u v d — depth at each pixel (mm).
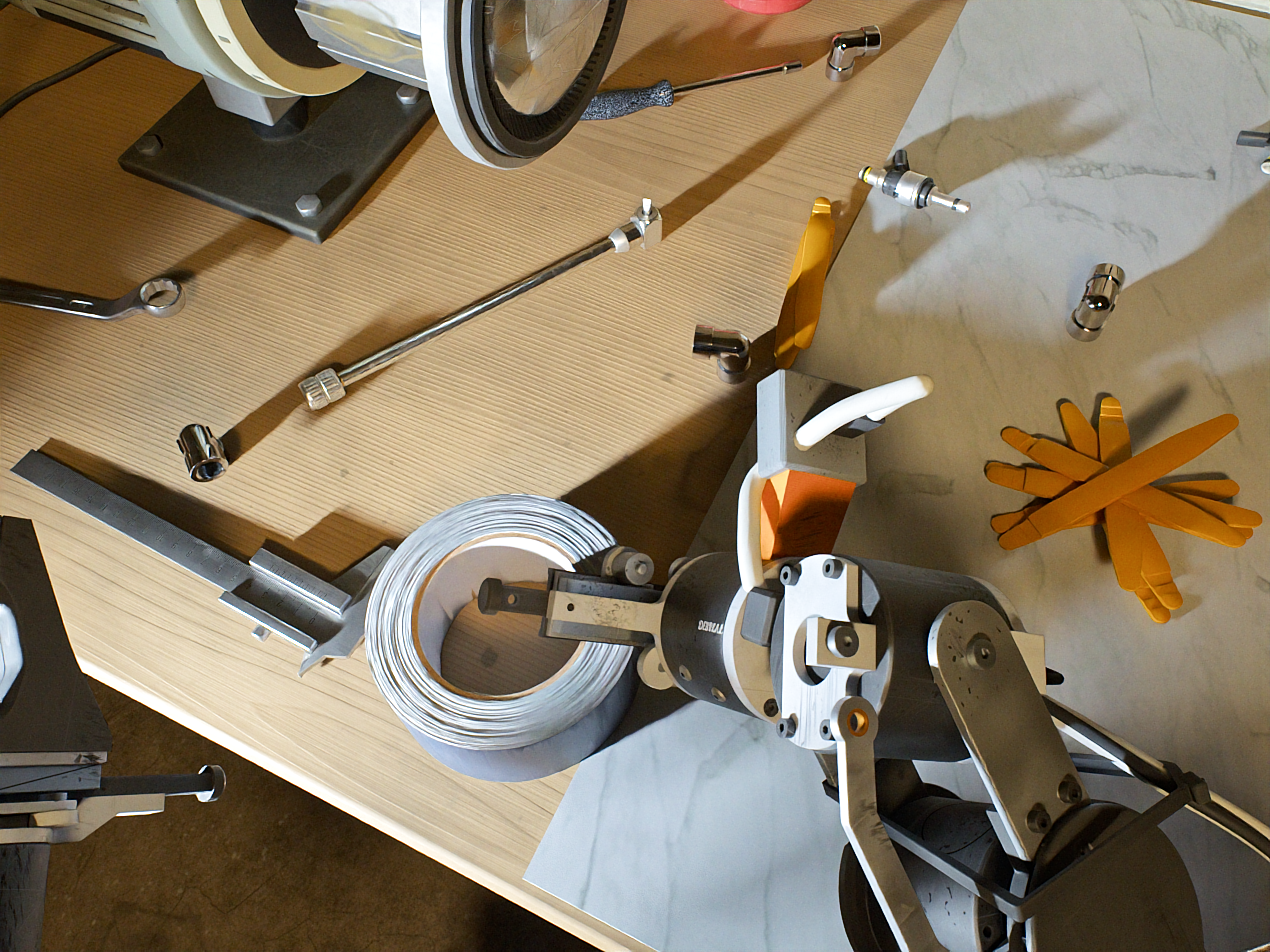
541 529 474
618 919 430
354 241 644
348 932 1259
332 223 642
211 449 526
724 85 707
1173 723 469
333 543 531
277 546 531
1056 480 525
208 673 495
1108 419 546
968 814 300
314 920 1267
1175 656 486
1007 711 267
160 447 565
